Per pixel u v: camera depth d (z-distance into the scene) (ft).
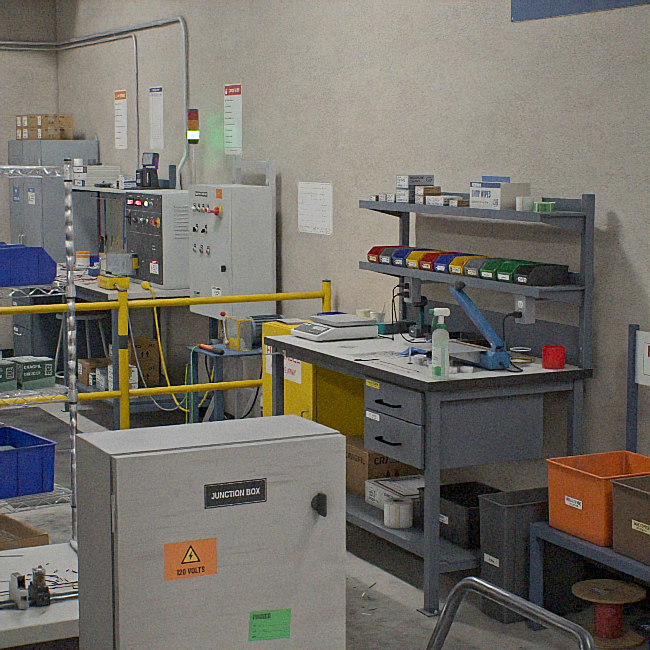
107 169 35.703
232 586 8.016
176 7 32.345
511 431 19.170
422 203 21.578
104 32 36.461
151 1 33.712
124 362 24.427
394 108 23.971
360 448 22.211
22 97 40.218
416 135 23.389
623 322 18.969
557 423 20.392
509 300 21.285
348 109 25.403
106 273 30.779
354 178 25.346
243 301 25.297
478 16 21.606
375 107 24.540
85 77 38.379
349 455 22.472
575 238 19.786
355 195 25.347
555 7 19.885
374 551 21.661
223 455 7.907
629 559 16.514
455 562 18.849
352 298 25.659
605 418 19.418
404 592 19.683
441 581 20.176
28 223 38.180
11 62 39.985
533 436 19.333
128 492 7.690
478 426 18.935
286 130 27.675
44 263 16.377
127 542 7.717
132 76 35.147
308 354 21.278
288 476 8.095
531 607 8.849
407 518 20.416
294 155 27.425
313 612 8.256
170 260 30.190
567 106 19.786
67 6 39.411
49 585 10.189
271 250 27.746
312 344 21.742
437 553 18.710
